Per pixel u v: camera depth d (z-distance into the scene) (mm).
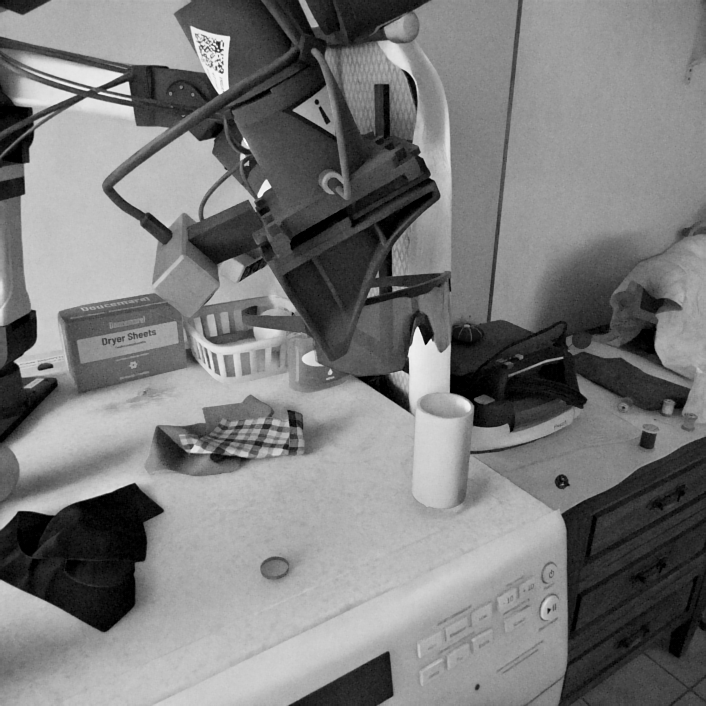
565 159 1670
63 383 962
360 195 322
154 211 1134
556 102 1583
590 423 1288
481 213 1522
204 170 1158
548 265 1776
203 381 972
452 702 602
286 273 353
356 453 785
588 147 1703
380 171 319
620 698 1547
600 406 1351
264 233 334
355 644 526
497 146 1479
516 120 1530
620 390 1407
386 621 545
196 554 613
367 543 630
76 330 898
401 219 347
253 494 704
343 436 823
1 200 722
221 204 1197
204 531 644
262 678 488
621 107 1721
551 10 1475
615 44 1628
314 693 507
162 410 883
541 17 1466
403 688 563
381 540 634
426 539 638
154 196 1125
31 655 502
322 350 384
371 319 391
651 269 1560
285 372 999
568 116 1622
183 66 1079
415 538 638
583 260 1855
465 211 1492
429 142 770
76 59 626
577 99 1619
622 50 1649
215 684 480
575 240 1804
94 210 1078
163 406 894
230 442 775
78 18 973
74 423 847
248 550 619
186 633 524
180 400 912
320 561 605
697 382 1280
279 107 304
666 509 1285
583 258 1852
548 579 652
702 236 1675
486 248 1571
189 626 531
